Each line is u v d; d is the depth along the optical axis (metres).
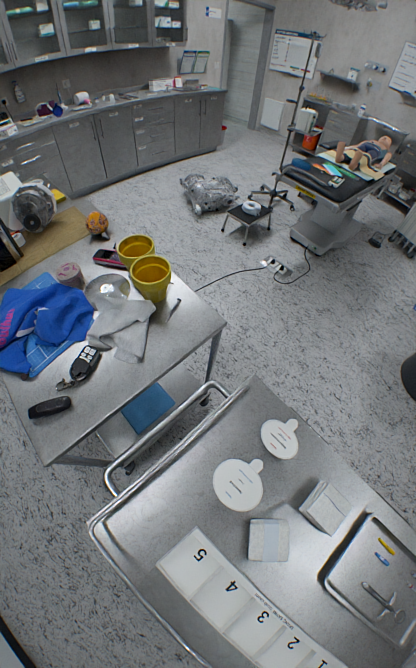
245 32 2.816
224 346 1.611
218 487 0.414
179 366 1.234
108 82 2.059
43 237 0.772
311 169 1.412
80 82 1.882
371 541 0.375
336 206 1.291
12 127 1.495
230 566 0.348
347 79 2.329
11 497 1.063
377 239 2.404
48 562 0.927
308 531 0.393
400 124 2.381
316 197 1.370
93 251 0.737
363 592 0.325
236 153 3.307
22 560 0.909
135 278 0.556
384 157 1.698
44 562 0.923
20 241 0.733
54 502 1.084
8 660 0.539
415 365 1.411
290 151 3.578
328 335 1.698
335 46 2.216
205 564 0.360
